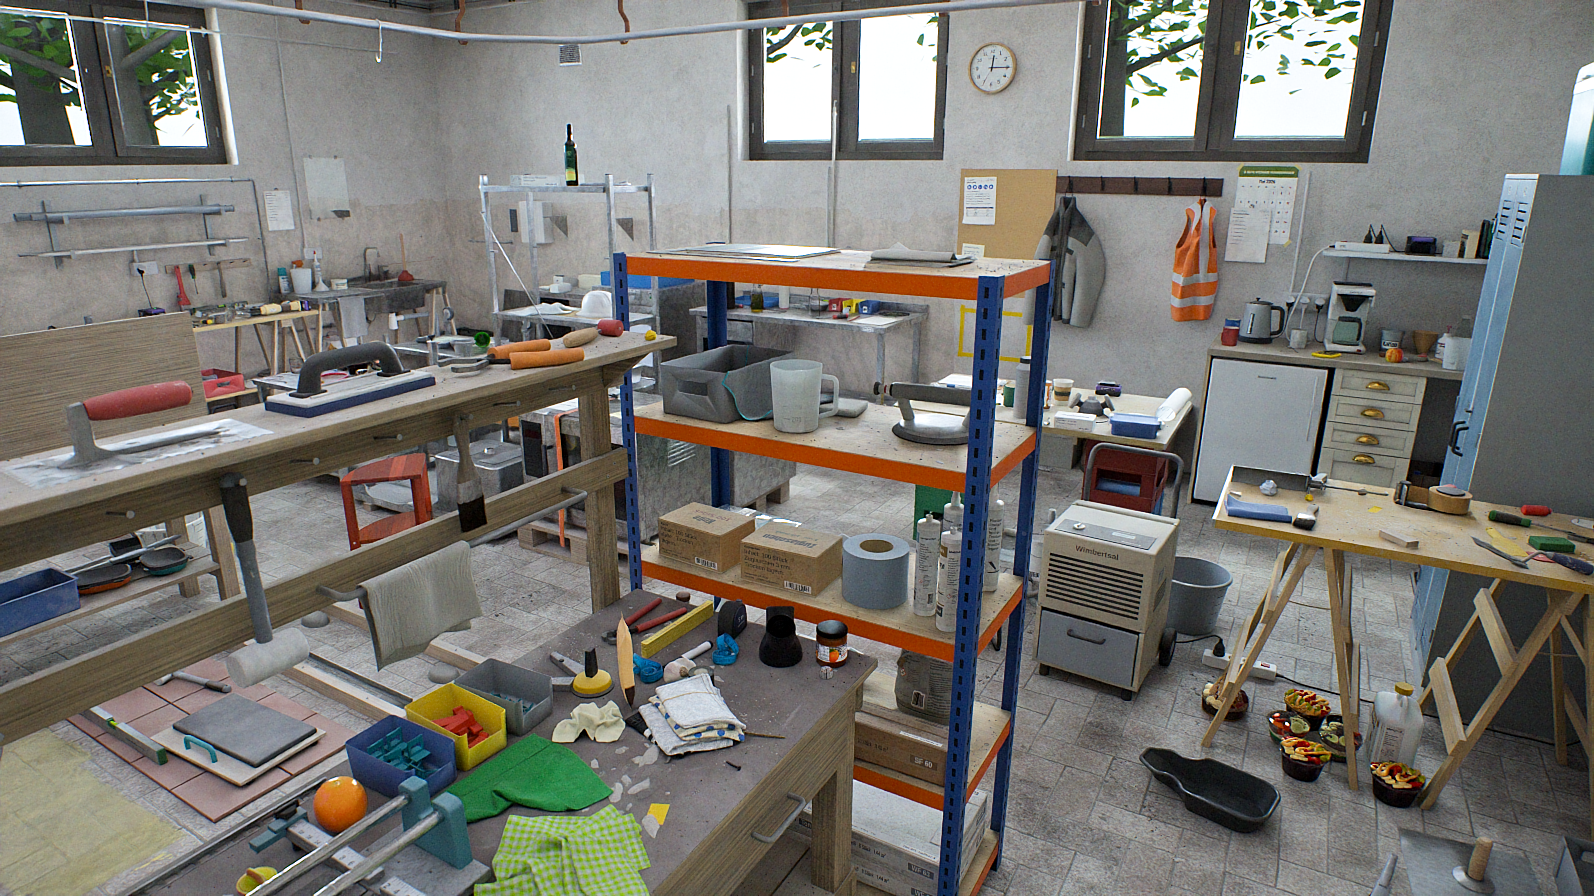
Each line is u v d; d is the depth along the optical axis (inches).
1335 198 188.45
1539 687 113.51
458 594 62.80
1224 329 189.52
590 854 51.27
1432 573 127.27
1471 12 168.89
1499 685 95.54
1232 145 200.30
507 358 65.64
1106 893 90.45
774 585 82.63
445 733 59.73
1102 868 93.78
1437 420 188.93
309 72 274.60
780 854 81.31
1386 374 172.43
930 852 83.01
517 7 287.37
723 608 77.28
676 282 262.04
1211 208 197.47
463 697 64.53
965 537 69.74
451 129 316.05
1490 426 109.51
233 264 263.27
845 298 248.13
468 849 50.40
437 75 313.02
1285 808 102.39
